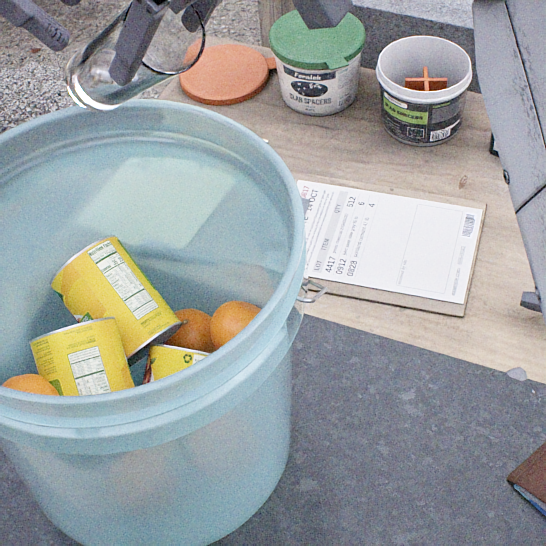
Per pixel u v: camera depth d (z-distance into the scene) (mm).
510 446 926
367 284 1059
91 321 821
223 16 2730
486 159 1182
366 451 933
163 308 897
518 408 952
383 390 976
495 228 1108
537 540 861
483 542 864
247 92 1272
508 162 271
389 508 893
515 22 240
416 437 939
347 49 1182
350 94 1241
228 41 1365
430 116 1159
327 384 985
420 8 1475
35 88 2578
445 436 938
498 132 271
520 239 1096
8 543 890
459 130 1218
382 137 1217
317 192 1153
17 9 689
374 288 1056
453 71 1210
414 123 1171
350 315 1041
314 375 993
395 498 899
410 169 1178
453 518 881
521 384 970
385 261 1078
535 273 273
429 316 1034
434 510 888
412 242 1094
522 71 245
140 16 625
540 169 252
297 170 1188
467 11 1460
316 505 899
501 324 1021
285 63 1196
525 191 265
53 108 2506
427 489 902
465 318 1029
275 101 1274
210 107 1274
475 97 1257
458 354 1000
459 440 934
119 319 876
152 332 877
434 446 931
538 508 879
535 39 233
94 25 2744
